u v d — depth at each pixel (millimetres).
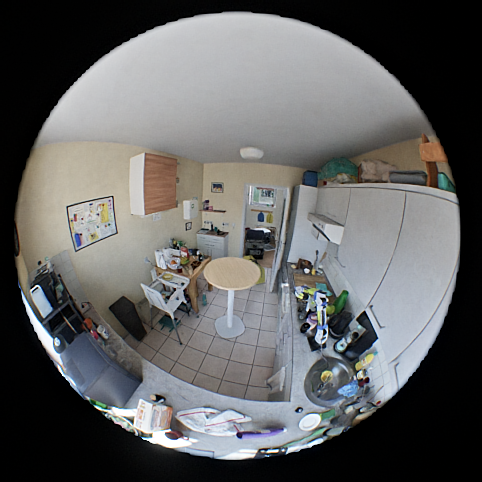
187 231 2845
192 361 1162
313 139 1008
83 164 592
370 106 228
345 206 904
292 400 341
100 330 528
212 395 408
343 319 727
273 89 435
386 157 516
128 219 1374
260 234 4000
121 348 524
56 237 431
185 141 1378
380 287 399
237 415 269
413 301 150
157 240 1977
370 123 367
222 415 258
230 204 3155
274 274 2466
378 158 627
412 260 216
